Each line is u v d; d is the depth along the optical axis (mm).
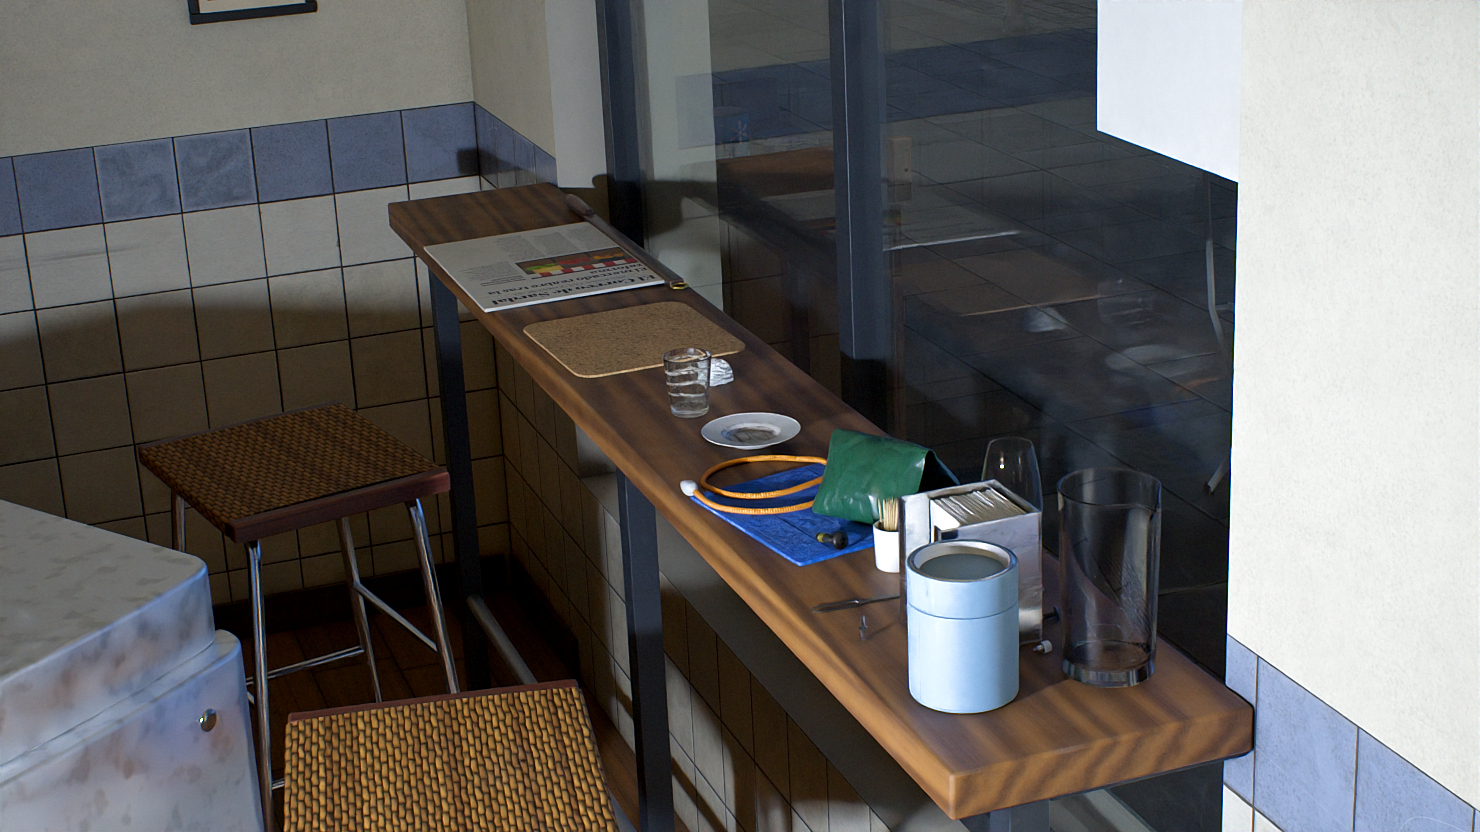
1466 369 1658
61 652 2334
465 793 2415
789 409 2835
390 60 4472
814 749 3176
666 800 3160
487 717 2574
